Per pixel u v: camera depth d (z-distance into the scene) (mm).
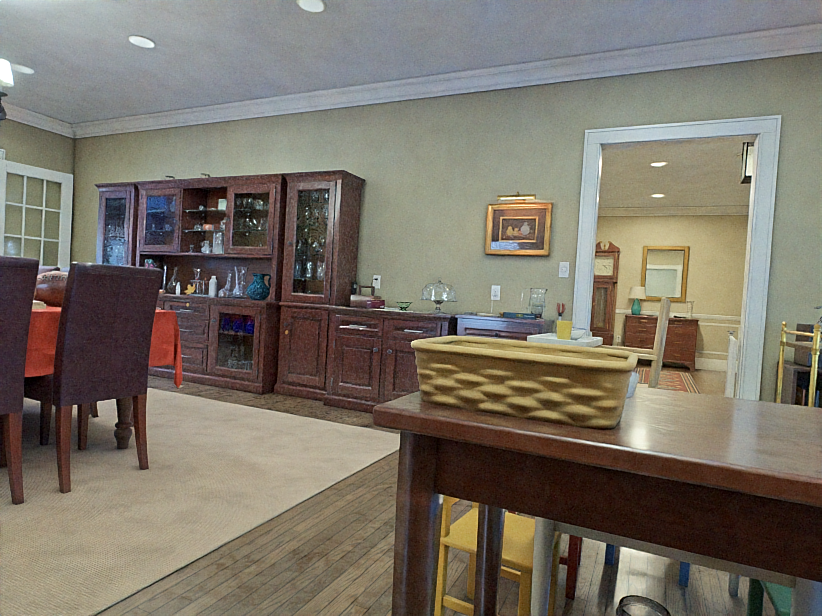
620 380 620
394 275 4491
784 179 3315
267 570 1702
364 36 3663
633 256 9244
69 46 4108
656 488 578
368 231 4601
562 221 3896
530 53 3764
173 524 1974
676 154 5952
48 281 2553
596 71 3777
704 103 3505
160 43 3961
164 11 3489
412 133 4421
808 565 520
